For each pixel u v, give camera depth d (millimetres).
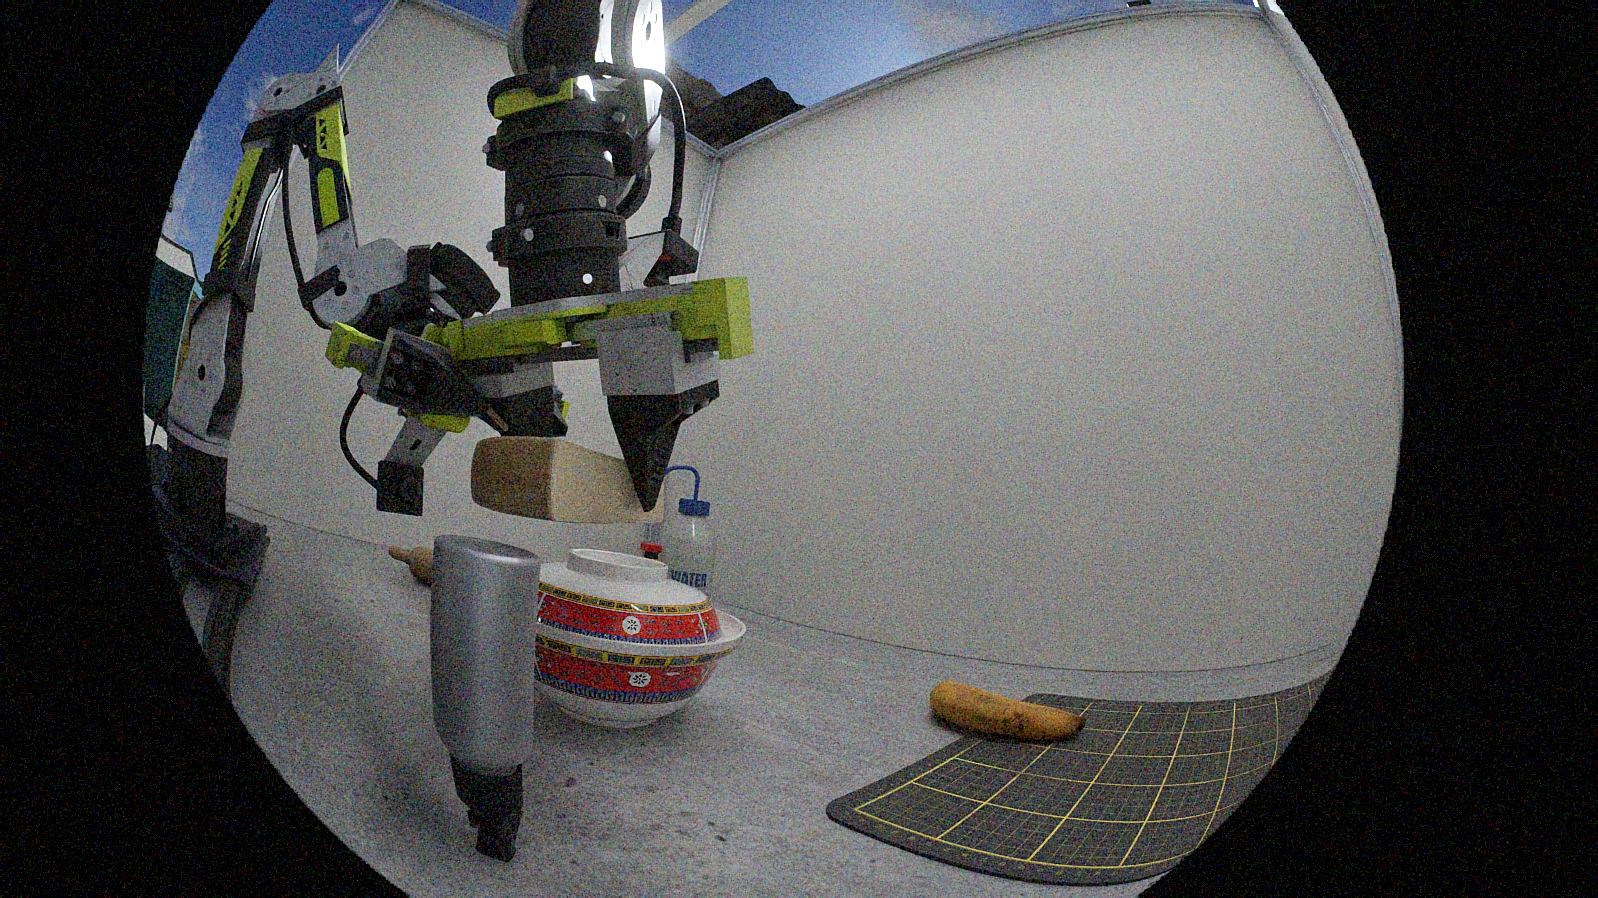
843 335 818
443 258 351
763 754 277
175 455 169
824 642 625
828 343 834
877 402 747
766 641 602
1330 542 271
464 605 127
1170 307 491
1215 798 105
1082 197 596
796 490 802
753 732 313
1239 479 392
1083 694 373
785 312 914
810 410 824
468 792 114
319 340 574
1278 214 385
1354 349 284
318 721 136
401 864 68
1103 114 585
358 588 387
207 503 202
